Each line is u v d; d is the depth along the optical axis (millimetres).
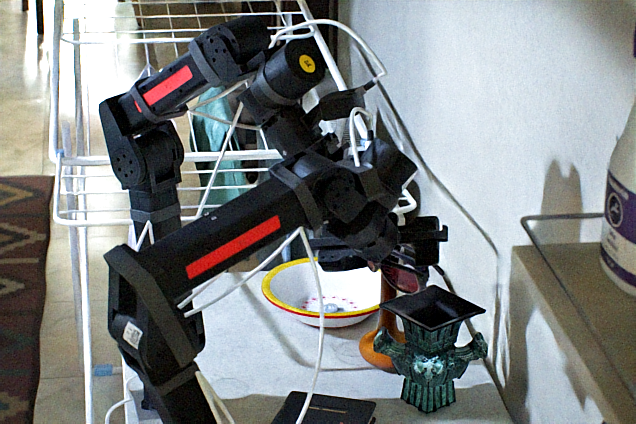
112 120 2166
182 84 2083
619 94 1844
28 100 5869
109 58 6340
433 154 2874
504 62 2353
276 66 1963
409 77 3064
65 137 2998
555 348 2146
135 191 2202
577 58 1998
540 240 2198
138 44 6515
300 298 2658
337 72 3226
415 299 2344
